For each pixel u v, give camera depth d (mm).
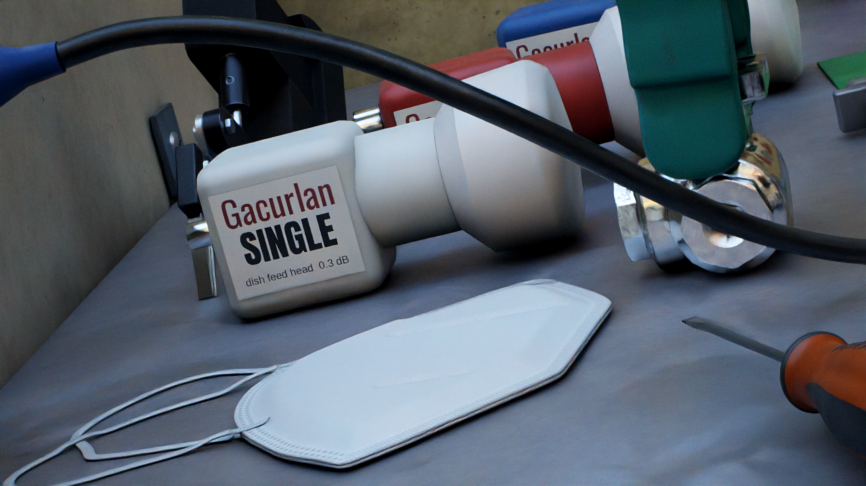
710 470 483
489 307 644
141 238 961
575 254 714
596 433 528
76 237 887
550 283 670
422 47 1273
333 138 718
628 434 521
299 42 526
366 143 725
